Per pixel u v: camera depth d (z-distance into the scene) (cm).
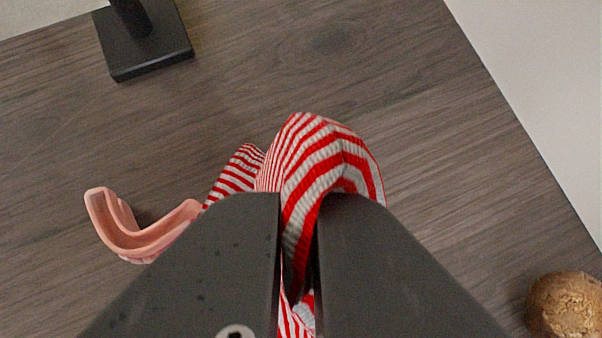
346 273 7.4
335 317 6.5
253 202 9.4
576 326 22.3
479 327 6.4
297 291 9.2
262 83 30.1
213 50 30.9
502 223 27.2
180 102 29.5
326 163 9.2
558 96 25.3
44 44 30.8
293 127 10.9
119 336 6.2
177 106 29.4
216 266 7.5
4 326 24.7
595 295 22.4
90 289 25.5
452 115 29.6
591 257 26.6
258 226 8.6
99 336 6.1
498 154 28.7
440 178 28.1
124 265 26.0
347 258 7.8
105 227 22.9
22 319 24.9
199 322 6.4
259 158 26.0
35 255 26.1
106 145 28.4
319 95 29.9
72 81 29.9
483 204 27.6
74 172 27.8
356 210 9.2
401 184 27.9
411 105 29.8
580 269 26.3
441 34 31.7
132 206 27.2
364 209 9.3
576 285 22.8
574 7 21.9
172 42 29.7
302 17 31.9
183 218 23.8
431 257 7.9
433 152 28.7
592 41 21.7
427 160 28.5
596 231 26.4
